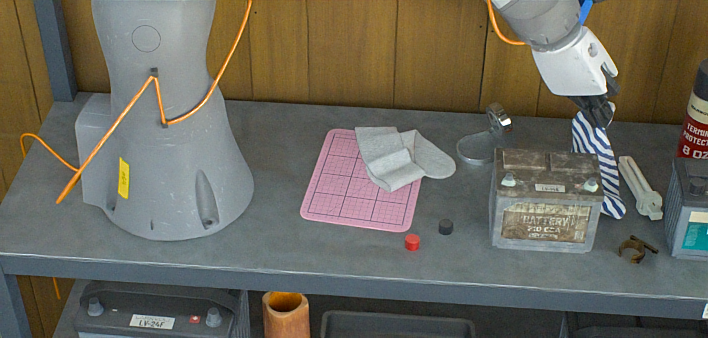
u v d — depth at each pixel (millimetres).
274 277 1564
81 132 1597
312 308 2013
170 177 1558
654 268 1567
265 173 1733
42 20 1779
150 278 1588
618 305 1541
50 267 1591
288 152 1777
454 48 1801
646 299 1529
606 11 1732
